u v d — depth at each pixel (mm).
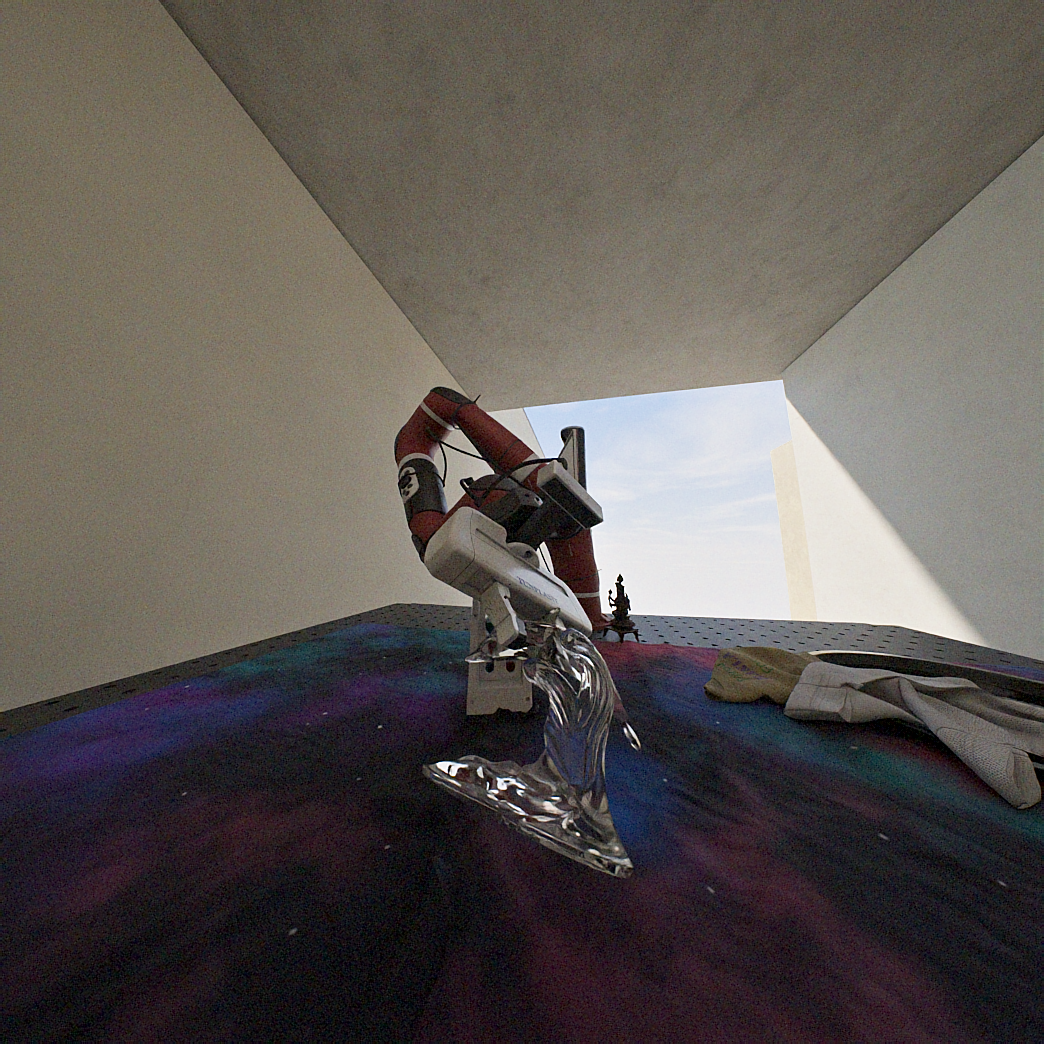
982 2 905
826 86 1094
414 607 1034
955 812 211
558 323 2360
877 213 1521
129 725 322
